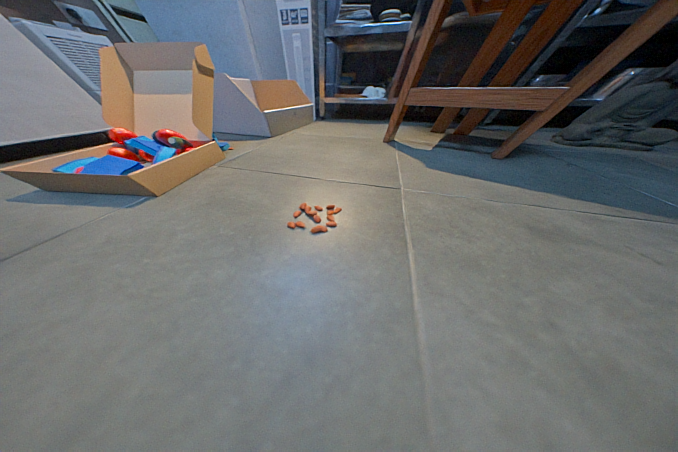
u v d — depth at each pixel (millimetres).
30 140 528
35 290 189
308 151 618
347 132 897
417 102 562
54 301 179
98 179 316
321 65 988
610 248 242
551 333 157
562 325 162
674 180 426
